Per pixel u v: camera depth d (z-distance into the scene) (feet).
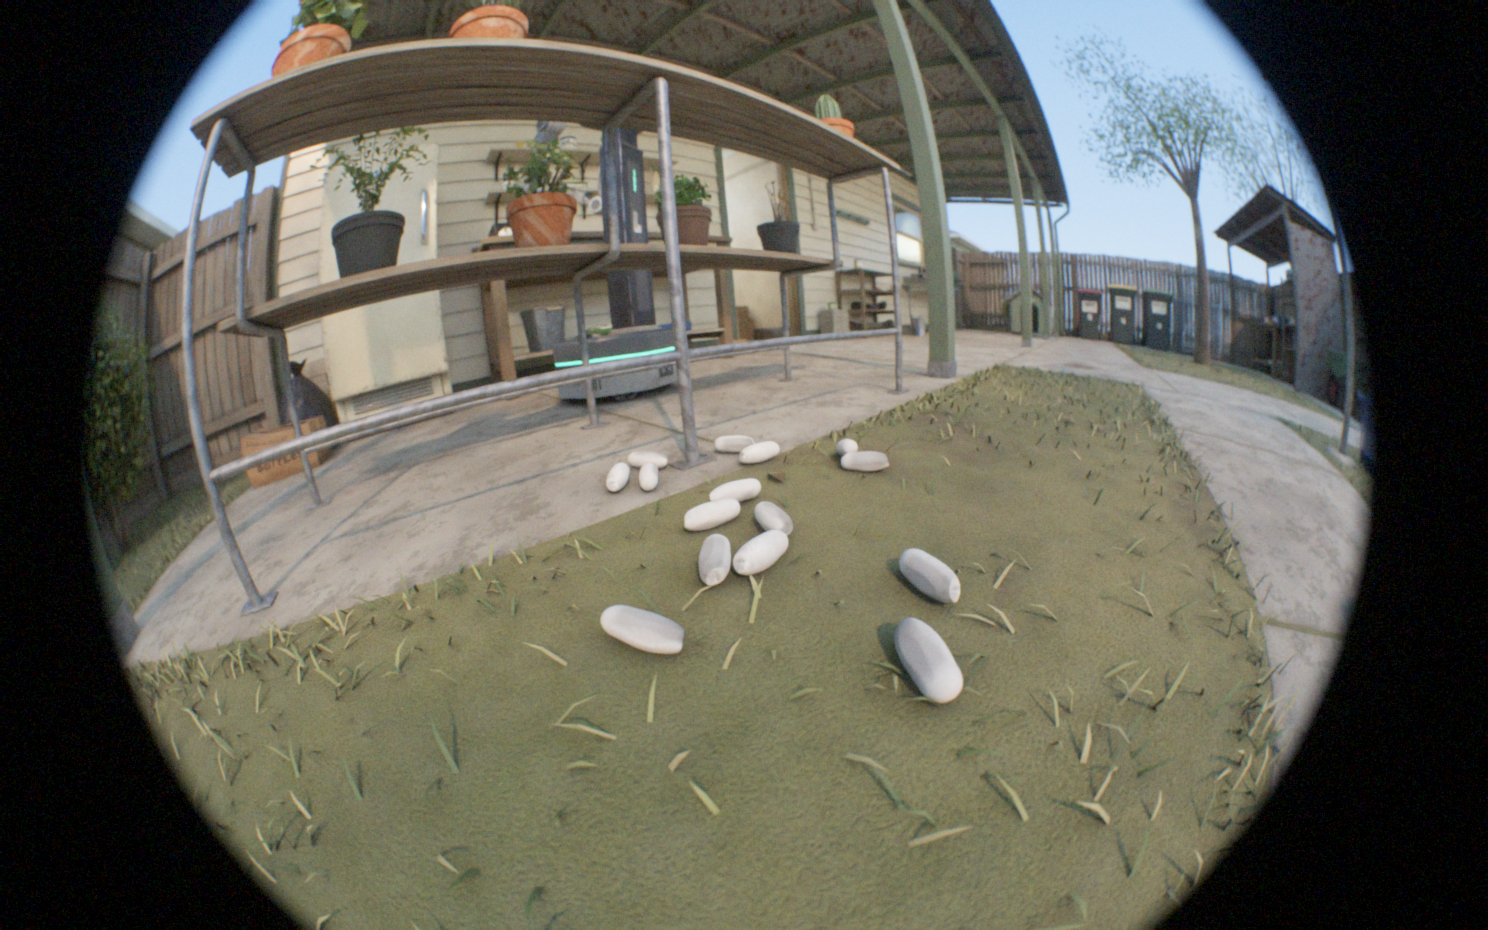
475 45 1.004
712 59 7.917
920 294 19.437
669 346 5.085
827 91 9.078
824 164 3.470
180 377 2.188
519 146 6.293
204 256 2.069
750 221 15.563
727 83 1.973
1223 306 9.525
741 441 2.495
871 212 15.444
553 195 2.389
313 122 0.810
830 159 3.361
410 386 5.021
